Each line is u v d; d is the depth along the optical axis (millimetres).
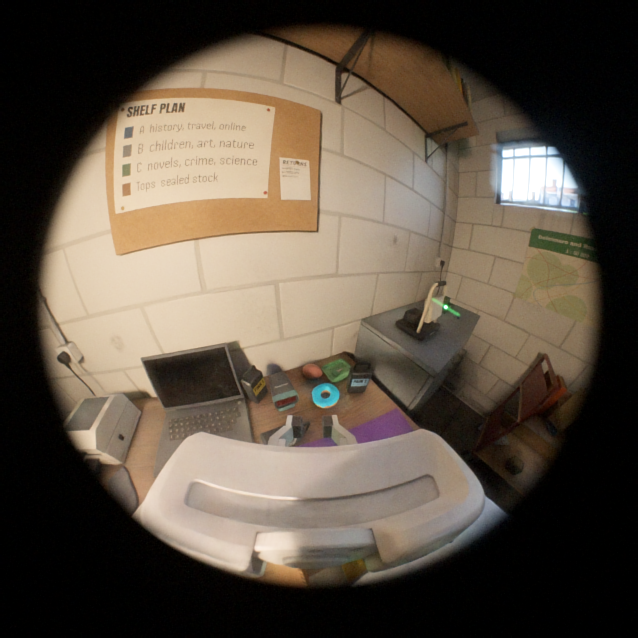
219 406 384
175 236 260
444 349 455
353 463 65
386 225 569
